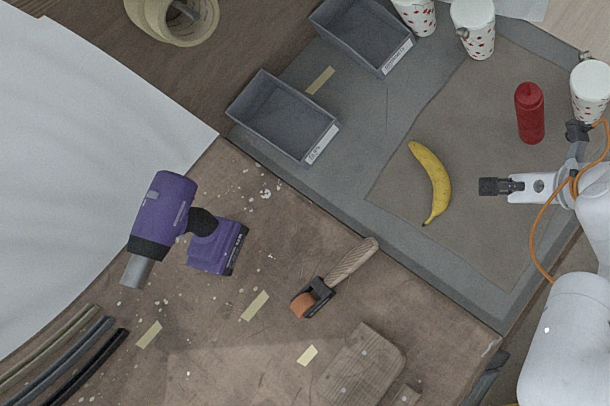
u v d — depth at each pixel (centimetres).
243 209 108.5
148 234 83.5
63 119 121.2
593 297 59.0
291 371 99.1
